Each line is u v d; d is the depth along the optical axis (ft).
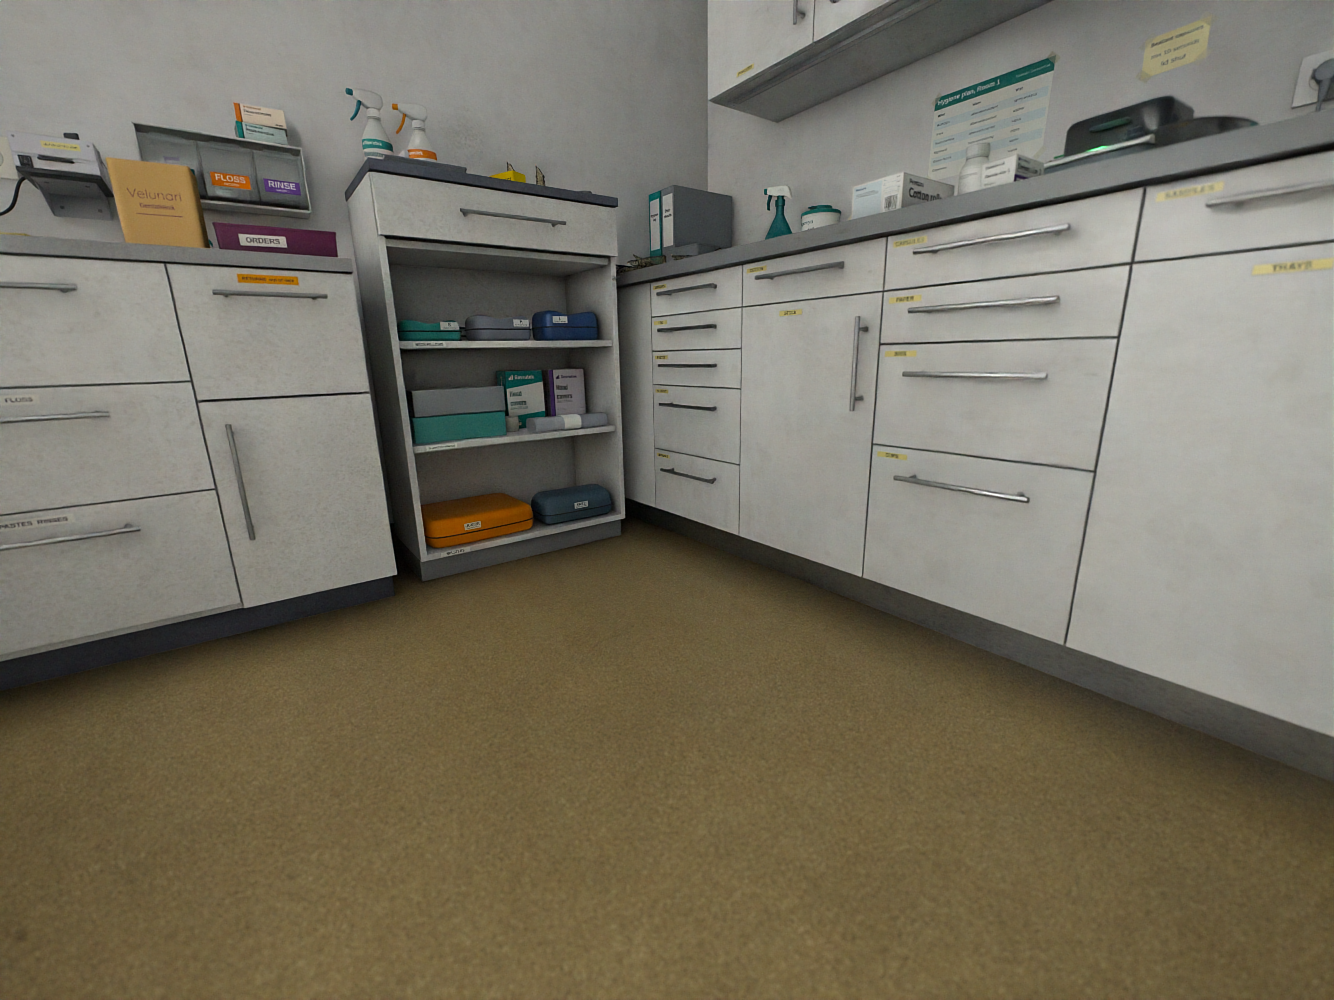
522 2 5.928
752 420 5.172
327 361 4.327
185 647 4.314
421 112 5.259
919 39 4.919
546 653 4.110
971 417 3.615
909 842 2.468
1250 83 3.679
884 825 2.559
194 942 2.109
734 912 2.177
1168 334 2.794
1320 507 2.488
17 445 3.463
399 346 4.925
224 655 4.183
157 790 2.868
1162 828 2.511
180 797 2.818
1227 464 2.702
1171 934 2.060
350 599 4.956
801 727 3.239
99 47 4.273
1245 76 3.691
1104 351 3.009
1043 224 3.133
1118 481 3.055
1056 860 2.366
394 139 5.494
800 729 3.222
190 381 3.925
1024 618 3.559
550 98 6.281
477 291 6.193
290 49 4.917
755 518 5.354
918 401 3.879
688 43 7.143
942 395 3.740
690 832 2.545
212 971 2.007
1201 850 2.398
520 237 5.255
